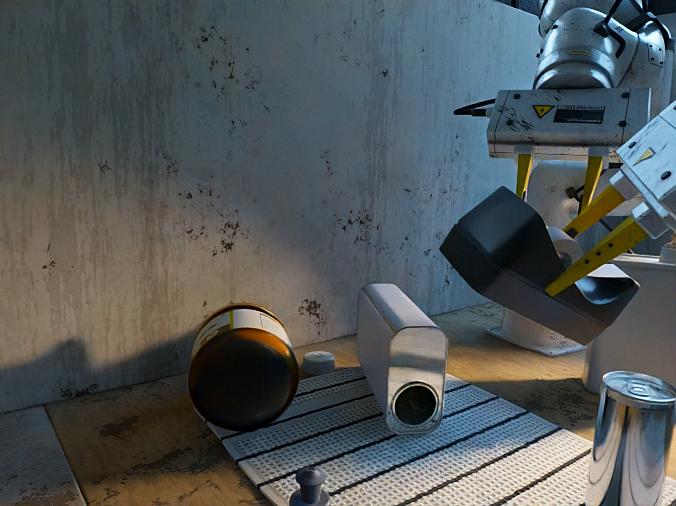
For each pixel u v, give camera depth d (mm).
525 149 469
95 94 535
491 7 897
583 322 396
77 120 528
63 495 407
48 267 533
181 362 642
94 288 564
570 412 581
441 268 921
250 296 688
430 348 505
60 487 417
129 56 549
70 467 449
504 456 483
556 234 371
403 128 812
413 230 861
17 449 467
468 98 896
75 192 538
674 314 584
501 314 956
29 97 498
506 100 504
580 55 480
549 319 381
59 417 528
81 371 569
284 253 711
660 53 506
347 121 742
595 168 435
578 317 389
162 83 575
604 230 1277
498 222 346
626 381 401
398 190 826
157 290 609
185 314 635
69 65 515
